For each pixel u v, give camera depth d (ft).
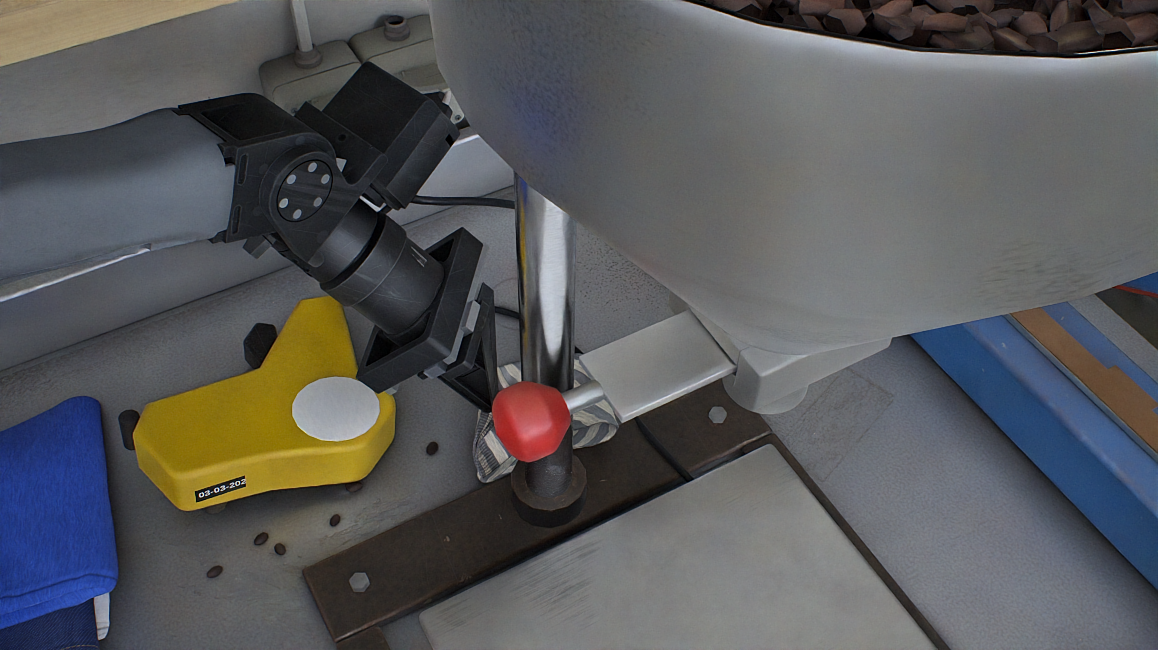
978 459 2.760
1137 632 2.476
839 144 0.700
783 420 2.826
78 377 2.876
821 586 2.229
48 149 1.756
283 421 2.589
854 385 2.900
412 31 2.877
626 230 0.828
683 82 0.710
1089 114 0.674
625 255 0.999
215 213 1.925
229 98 2.028
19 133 2.602
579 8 0.722
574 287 2.075
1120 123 0.685
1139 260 0.806
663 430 2.752
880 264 0.768
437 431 2.788
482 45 0.837
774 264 0.789
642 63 0.716
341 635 2.400
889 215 0.734
